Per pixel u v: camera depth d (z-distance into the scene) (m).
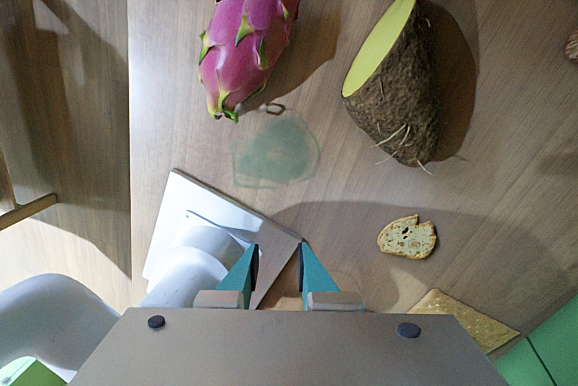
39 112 1.432
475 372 0.078
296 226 0.430
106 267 1.886
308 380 0.081
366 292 0.453
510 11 0.261
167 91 0.384
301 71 0.330
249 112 0.368
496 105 0.296
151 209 0.492
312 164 0.378
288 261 0.466
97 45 1.189
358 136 0.347
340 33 0.303
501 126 0.304
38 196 1.733
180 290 0.371
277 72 0.337
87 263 1.920
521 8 0.258
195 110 0.386
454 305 0.417
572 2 0.248
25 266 2.144
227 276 0.151
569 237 0.337
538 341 0.392
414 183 0.355
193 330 0.105
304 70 0.328
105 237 1.747
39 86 1.360
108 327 0.284
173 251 0.418
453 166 0.334
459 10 0.270
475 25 0.272
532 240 0.350
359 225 0.402
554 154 0.303
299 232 0.434
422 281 0.417
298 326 0.101
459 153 0.326
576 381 0.332
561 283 0.365
